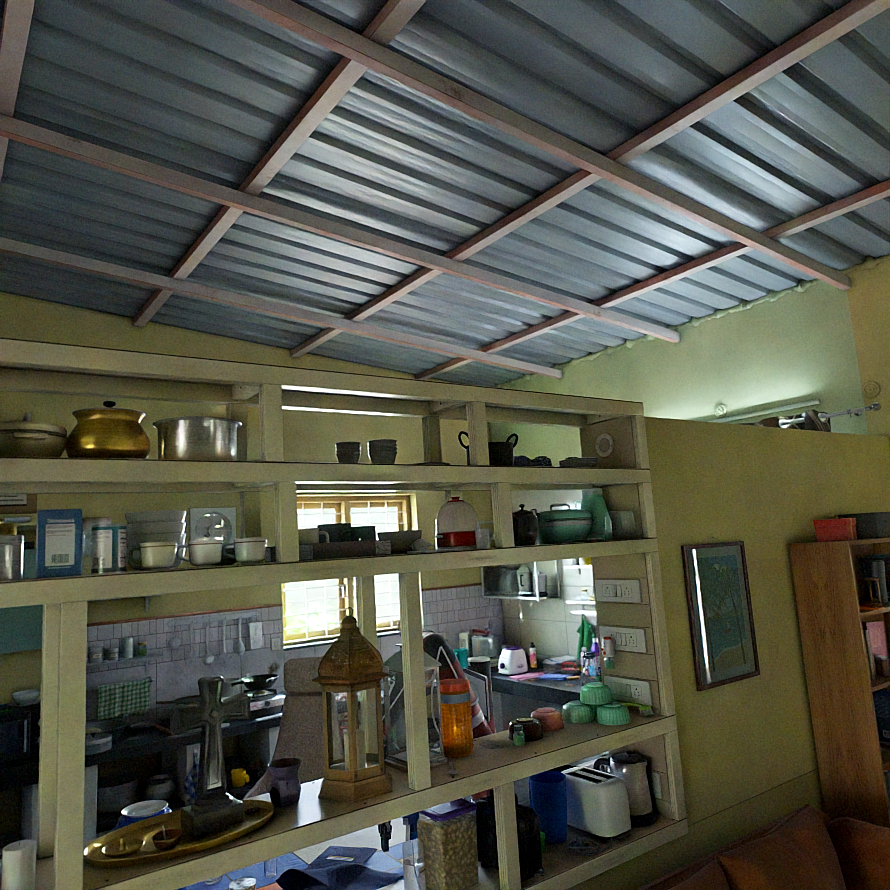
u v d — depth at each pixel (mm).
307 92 2845
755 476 3249
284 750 3995
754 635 3025
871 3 2293
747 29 2510
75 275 4524
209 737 1808
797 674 3195
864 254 4217
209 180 3431
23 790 4340
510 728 2430
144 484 1929
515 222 3695
